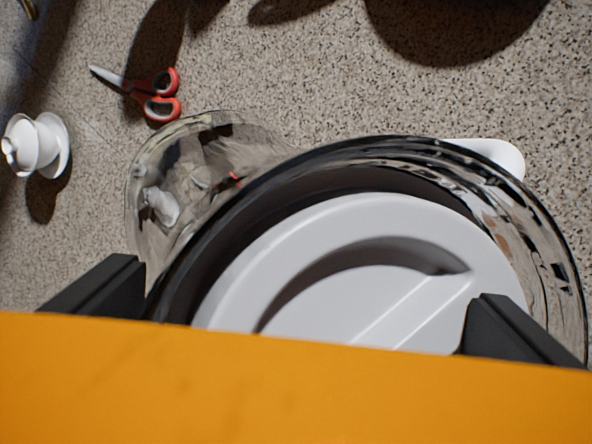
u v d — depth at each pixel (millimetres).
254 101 699
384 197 115
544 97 508
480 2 532
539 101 511
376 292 125
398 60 585
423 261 129
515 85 521
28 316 54
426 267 129
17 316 54
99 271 108
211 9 725
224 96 727
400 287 127
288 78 667
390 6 584
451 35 551
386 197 115
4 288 1101
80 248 942
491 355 108
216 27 723
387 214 115
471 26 539
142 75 813
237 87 713
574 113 495
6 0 998
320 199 120
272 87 681
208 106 745
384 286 126
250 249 112
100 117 878
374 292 125
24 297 1061
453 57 552
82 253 940
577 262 505
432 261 129
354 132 623
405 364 52
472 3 536
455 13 546
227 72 720
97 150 890
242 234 124
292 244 109
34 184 1004
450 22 550
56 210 972
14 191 1045
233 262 114
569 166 502
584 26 484
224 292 107
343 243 112
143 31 803
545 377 53
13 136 886
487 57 533
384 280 126
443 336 123
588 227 498
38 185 996
